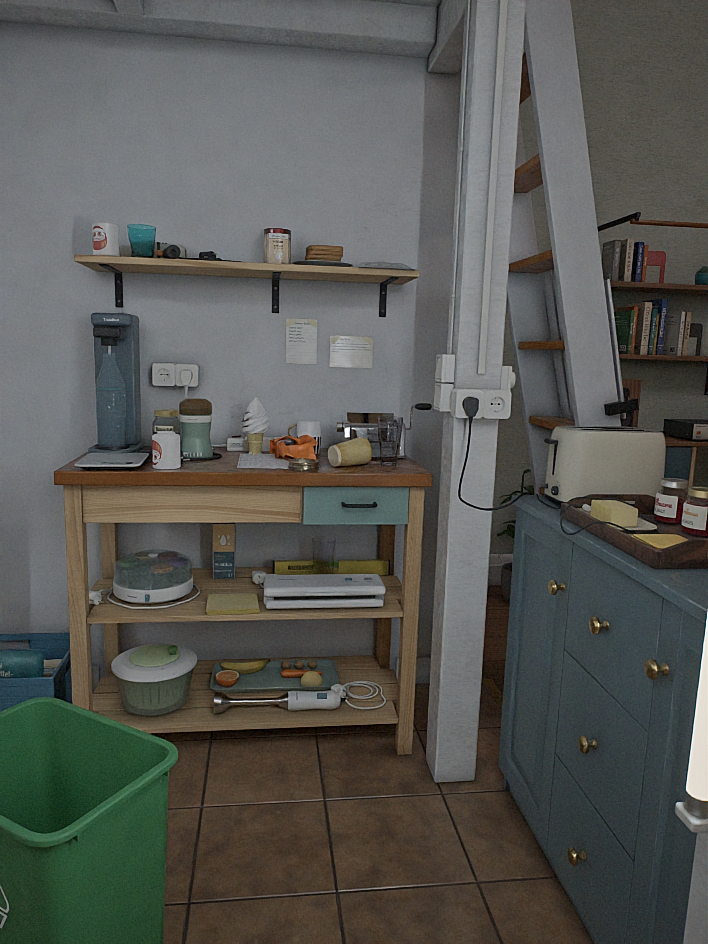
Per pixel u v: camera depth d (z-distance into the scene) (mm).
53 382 2254
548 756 1621
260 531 2428
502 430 3600
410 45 2135
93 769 1357
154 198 2196
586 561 1438
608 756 1341
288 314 2311
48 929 1059
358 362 2367
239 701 2106
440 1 2063
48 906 1049
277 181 2234
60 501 2323
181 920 1488
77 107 2124
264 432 2369
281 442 2079
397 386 2400
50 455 2293
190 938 1443
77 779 1383
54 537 2341
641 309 3387
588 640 1427
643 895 1215
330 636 2529
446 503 1884
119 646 2388
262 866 1650
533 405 2417
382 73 2218
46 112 2116
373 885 1601
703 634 1056
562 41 1814
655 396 3675
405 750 2124
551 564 1622
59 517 2332
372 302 2339
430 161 2283
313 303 2315
